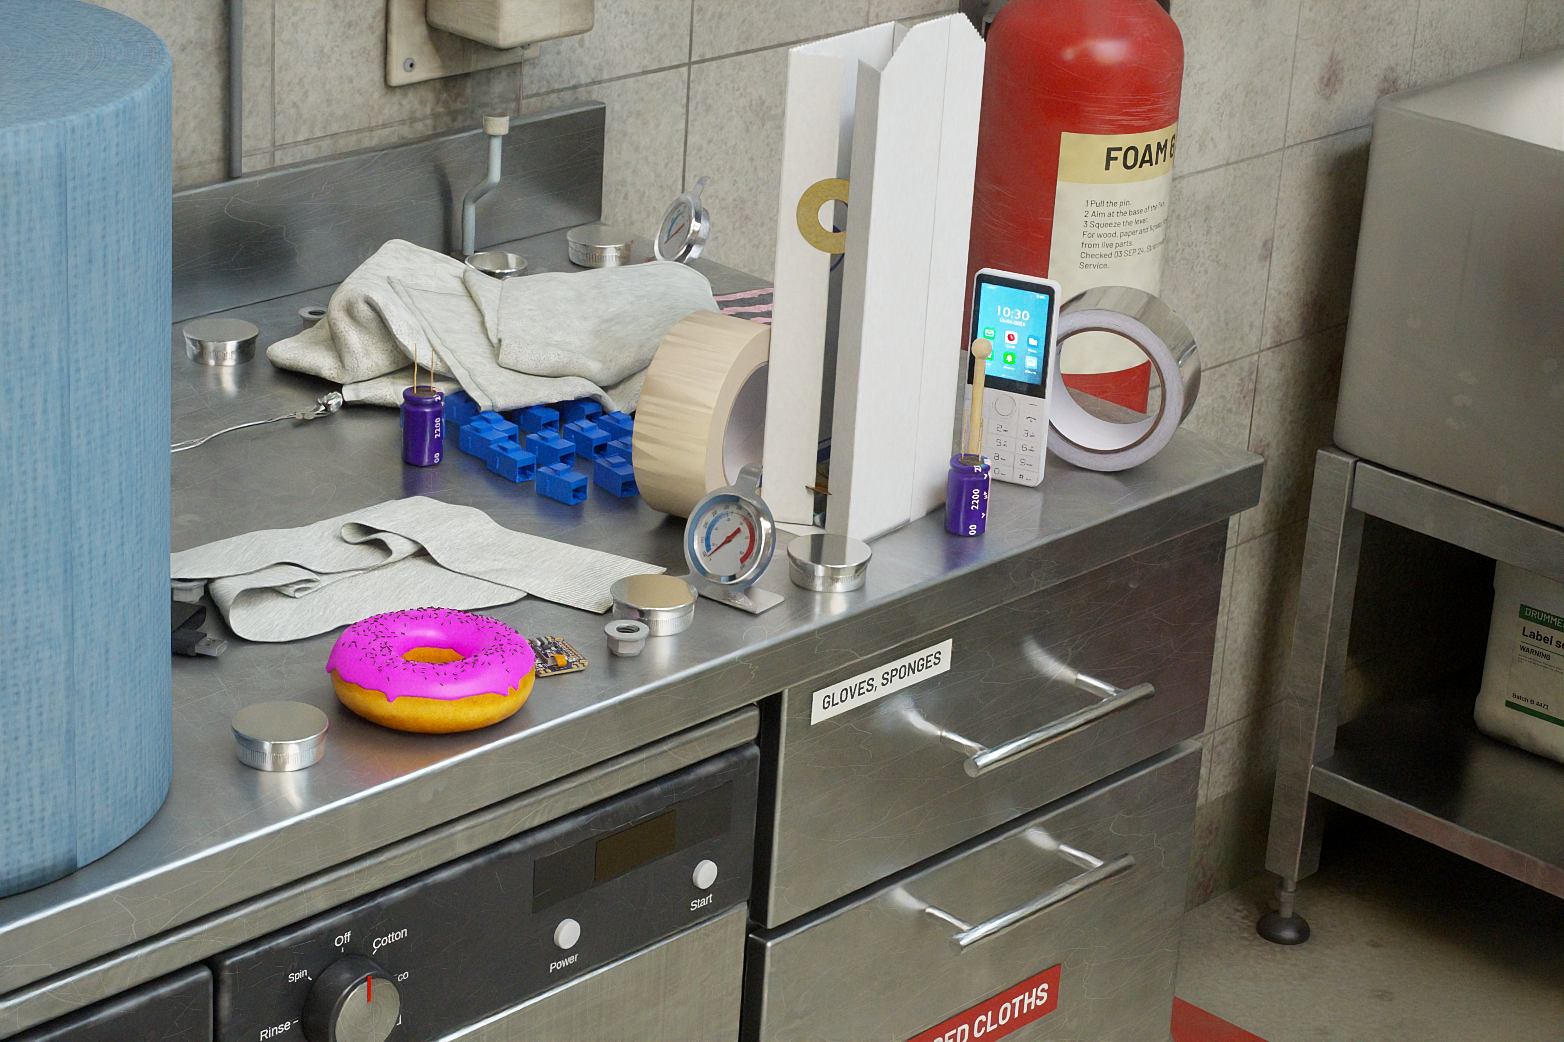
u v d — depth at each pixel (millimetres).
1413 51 3378
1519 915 3590
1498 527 3218
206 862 1640
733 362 1986
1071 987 2273
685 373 1991
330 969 1743
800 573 1970
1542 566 3195
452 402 2177
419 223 2459
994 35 2785
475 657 1774
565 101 2554
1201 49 3119
